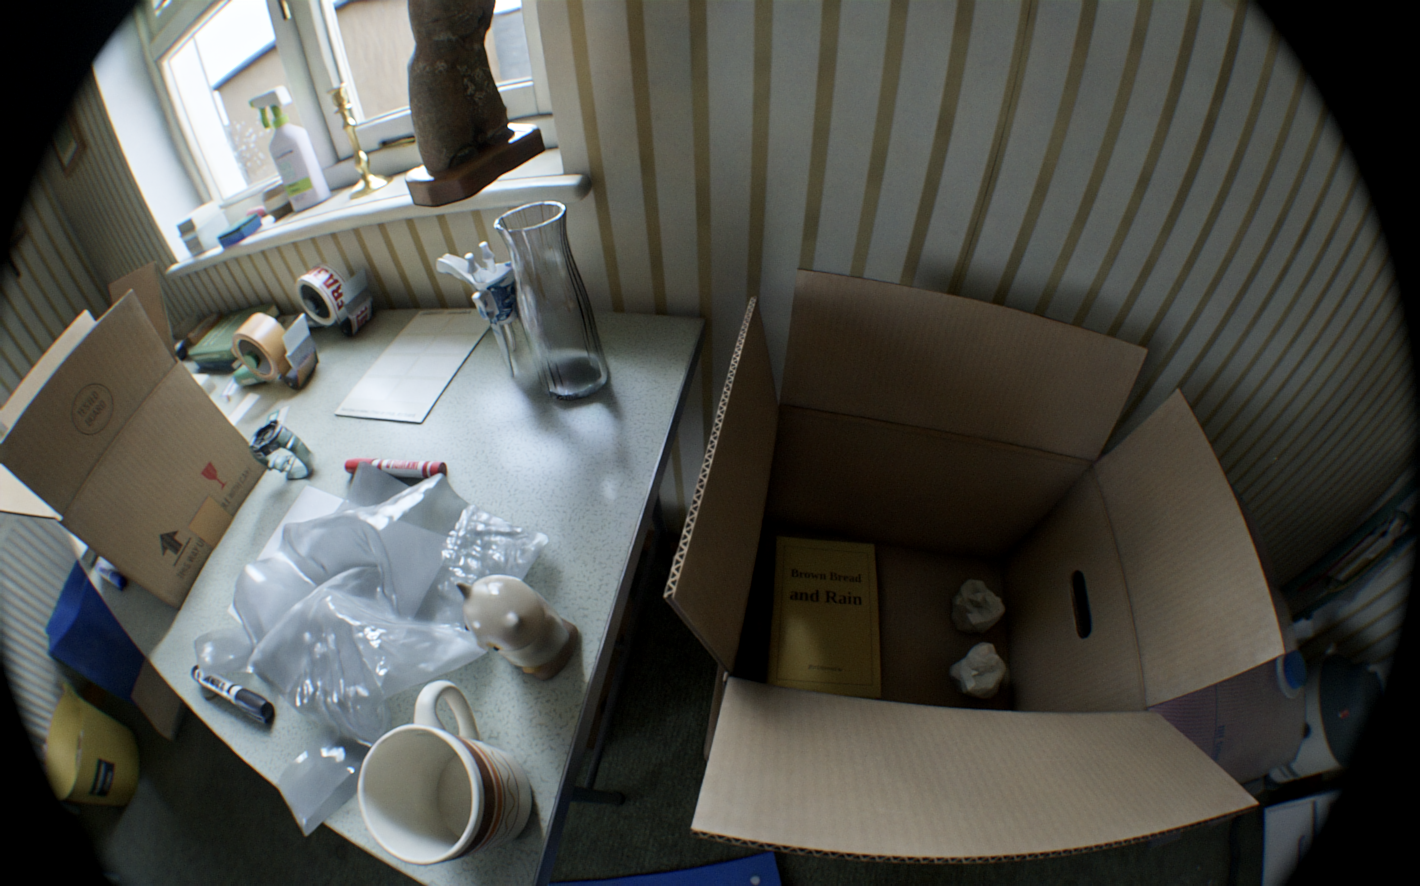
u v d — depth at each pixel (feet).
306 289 1.852
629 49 1.199
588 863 2.440
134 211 1.723
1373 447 1.108
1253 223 0.902
